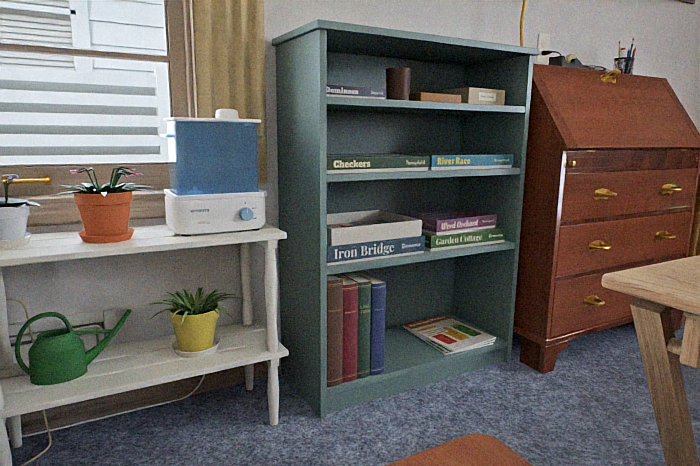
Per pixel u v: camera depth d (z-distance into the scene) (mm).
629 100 1875
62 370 1174
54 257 1054
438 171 1495
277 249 1630
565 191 1626
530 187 1711
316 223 1346
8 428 1277
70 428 1375
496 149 1752
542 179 1665
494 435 1368
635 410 1501
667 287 501
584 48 2184
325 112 1279
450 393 1586
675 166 1920
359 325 1467
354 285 1430
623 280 528
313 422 1418
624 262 1861
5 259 1012
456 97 1547
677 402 571
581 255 1726
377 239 1462
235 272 1573
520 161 1663
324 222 1332
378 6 1658
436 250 1584
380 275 1827
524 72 1617
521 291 1786
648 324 540
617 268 1847
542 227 1681
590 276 1772
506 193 1729
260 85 1454
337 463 1244
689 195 2004
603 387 1636
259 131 1478
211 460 1249
